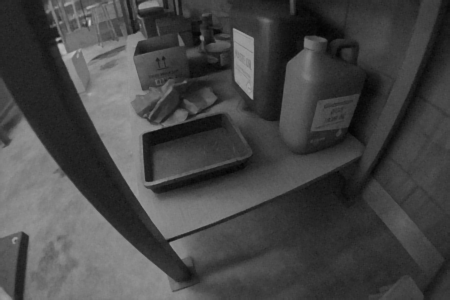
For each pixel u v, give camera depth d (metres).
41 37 0.099
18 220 0.617
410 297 0.256
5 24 0.076
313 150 0.530
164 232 0.404
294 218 0.612
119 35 2.761
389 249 0.492
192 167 0.521
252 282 0.487
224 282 0.492
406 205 0.467
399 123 0.437
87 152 0.163
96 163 0.174
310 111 0.437
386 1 0.338
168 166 0.528
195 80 0.804
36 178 0.783
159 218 0.428
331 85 0.394
